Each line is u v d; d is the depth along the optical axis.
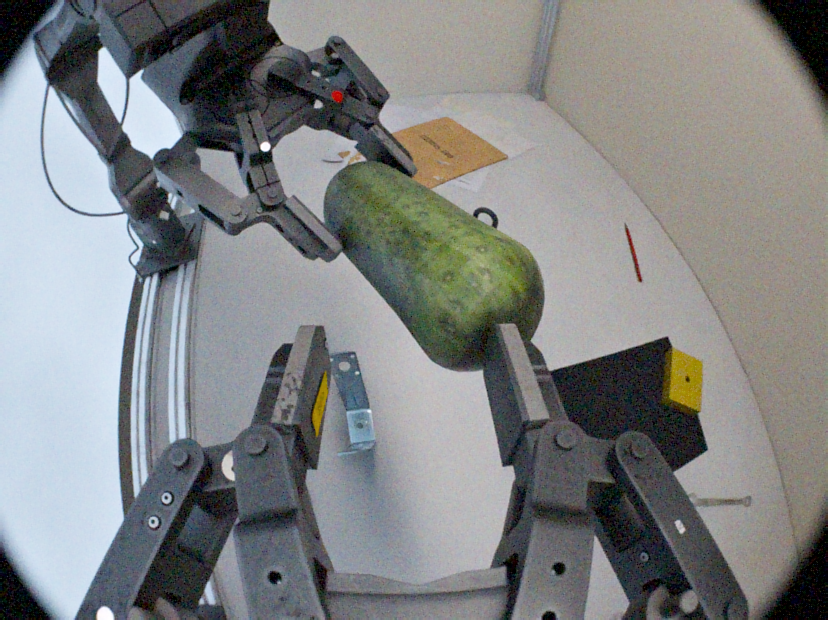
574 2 0.549
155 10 0.055
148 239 0.484
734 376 0.428
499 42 0.730
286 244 0.560
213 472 0.064
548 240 0.568
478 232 0.122
